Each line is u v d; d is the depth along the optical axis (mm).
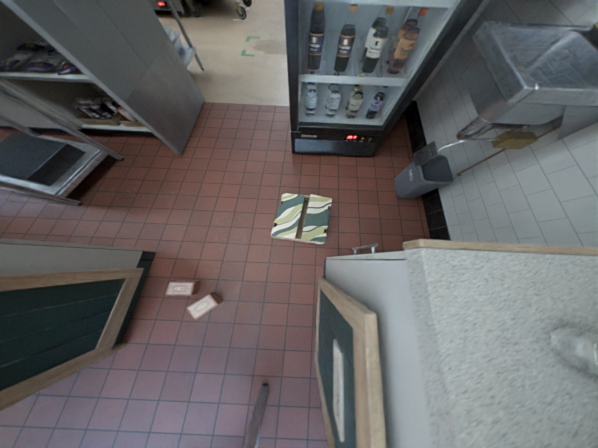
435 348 196
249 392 848
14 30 986
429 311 209
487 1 892
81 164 1147
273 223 1175
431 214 1161
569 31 521
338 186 1293
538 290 214
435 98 1222
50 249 623
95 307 736
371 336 276
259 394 787
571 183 568
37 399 824
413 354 230
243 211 1204
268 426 805
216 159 1364
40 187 1078
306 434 797
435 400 190
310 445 784
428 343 206
